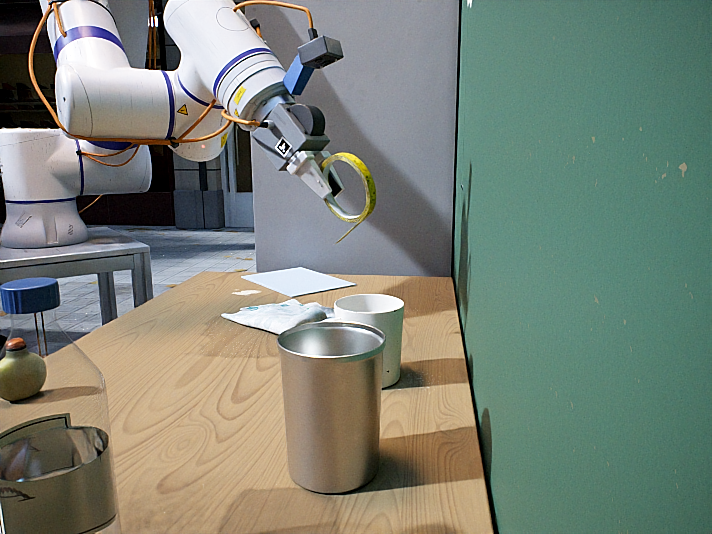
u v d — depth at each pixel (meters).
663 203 0.137
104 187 1.470
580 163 0.213
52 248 1.374
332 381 0.429
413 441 0.537
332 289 1.104
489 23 0.572
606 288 0.179
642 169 0.151
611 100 0.178
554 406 0.247
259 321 0.858
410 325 0.885
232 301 1.027
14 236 1.366
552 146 0.263
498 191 0.466
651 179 0.145
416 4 1.156
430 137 1.207
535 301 0.296
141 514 0.432
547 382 0.263
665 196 0.136
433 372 0.701
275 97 0.739
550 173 0.266
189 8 0.745
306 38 1.196
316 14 1.184
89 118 0.754
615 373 0.169
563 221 0.238
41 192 1.371
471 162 0.779
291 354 0.434
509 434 0.377
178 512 0.434
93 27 0.814
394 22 1.168
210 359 0.747
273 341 0.815
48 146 1.366
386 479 0.476
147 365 0.727
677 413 0.127
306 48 0.705
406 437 0.544
